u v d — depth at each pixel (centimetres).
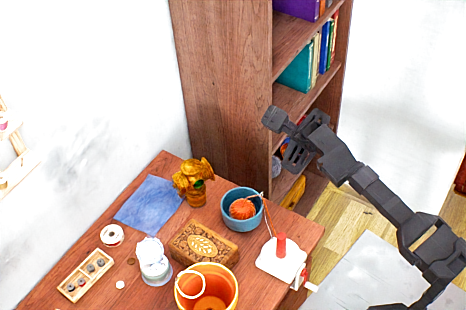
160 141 163.6
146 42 137.8
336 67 185.4
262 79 136.1
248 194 144.9
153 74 146.4
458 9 150.9
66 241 141.6
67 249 143.4
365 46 180.8
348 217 232.5
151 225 145.2
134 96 142.9
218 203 149.2
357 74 191.4
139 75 141.0
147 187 154.2
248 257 137.4
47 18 106.0
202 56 143.3
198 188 143.3
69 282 134.8
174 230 144.2
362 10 171.5
